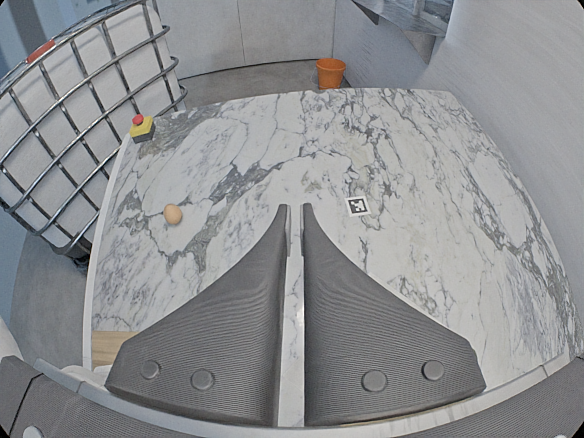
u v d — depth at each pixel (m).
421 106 0.825
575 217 0.465
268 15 2.098
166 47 1.086
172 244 0.551
